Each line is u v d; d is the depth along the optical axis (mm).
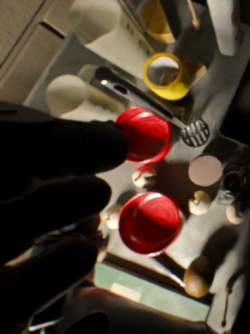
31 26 357
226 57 464
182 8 477
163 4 477
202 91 452
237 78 458
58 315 135
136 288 383
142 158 411
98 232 222
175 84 371
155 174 406
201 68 432
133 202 387
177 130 440
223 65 461
